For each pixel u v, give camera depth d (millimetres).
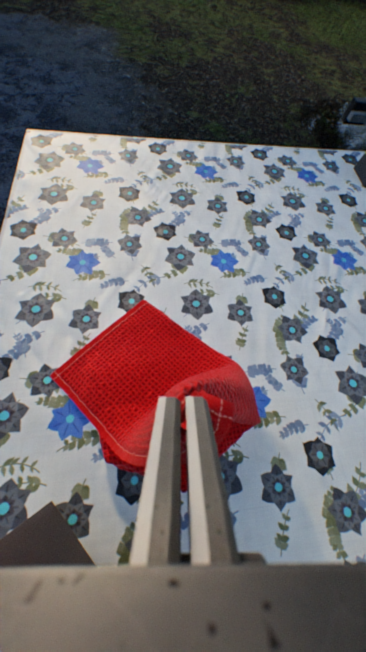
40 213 381
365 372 334
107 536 232
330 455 285
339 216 460
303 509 260
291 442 286
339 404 312
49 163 428
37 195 395
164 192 432
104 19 2333
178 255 379
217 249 393
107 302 332
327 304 374
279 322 351
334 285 391
